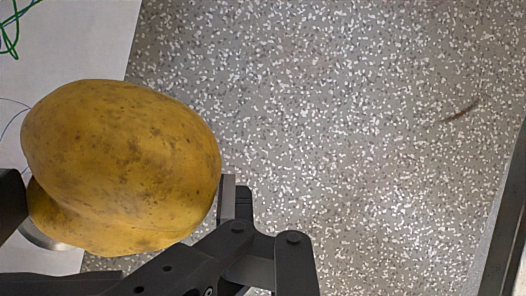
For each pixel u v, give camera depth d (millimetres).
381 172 306
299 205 302
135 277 87
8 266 281
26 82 263
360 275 318
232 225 115
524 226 361
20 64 261
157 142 116
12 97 264
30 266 283
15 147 269
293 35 281
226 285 120
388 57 292
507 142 316
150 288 84
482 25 297
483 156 315
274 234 303
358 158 302
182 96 278
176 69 275
